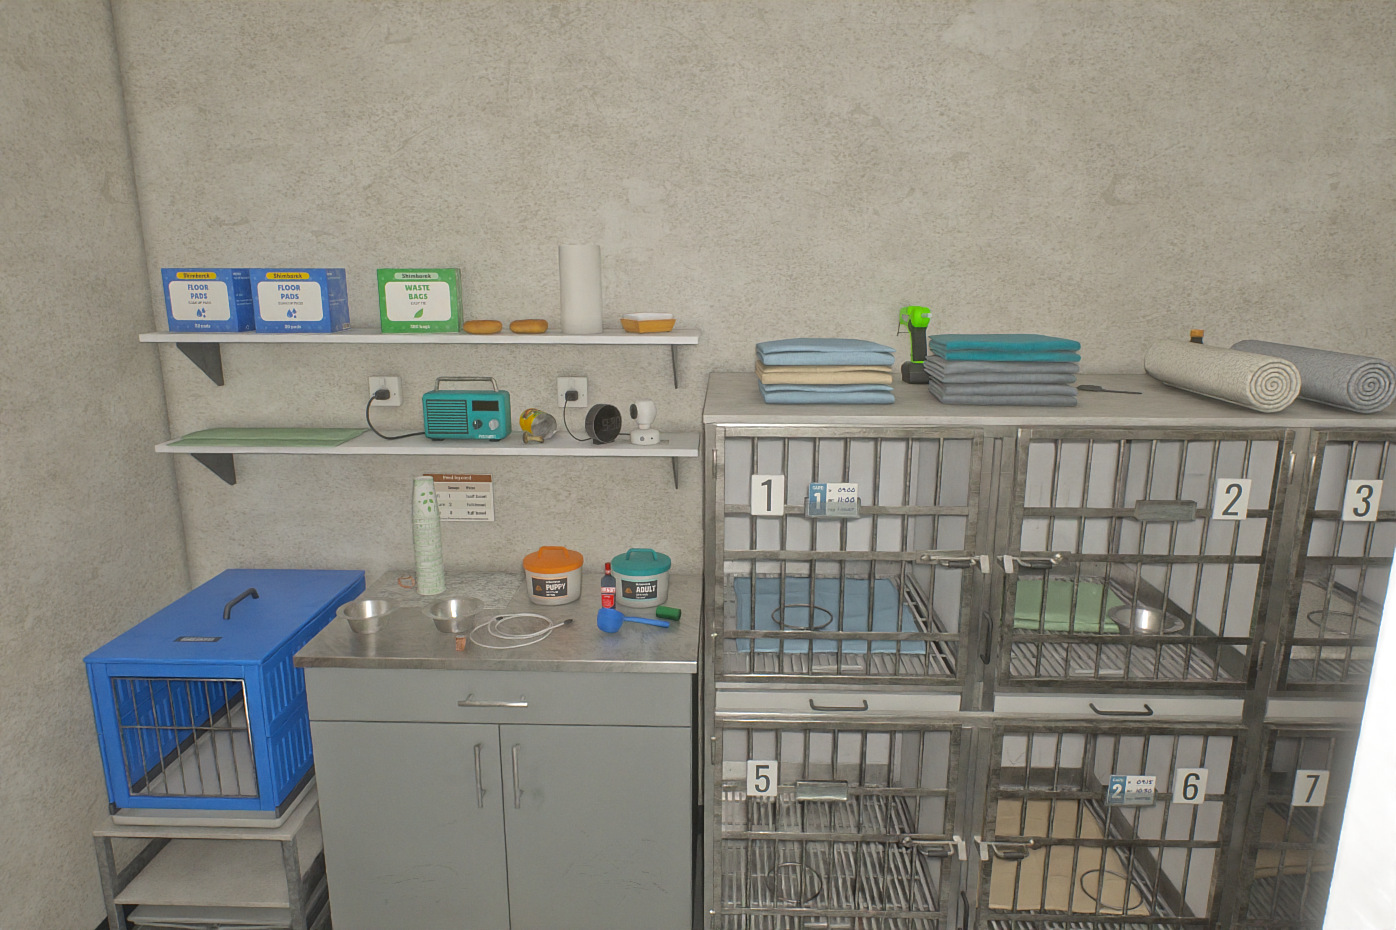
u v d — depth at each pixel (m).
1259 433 1.759
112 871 2.187
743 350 2.493
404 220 2.439
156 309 2.516
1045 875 2.009
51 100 2.131
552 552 2.490
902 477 2.546
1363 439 1.755
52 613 2.147
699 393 2.524
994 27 2.283
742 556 1.852
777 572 2.624
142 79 2.375
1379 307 2.414
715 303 2.465
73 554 2.214
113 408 2.355
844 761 2.760
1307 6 2.250
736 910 2.051
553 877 2.230
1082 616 2.220
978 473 1.794
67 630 2.196
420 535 2.433
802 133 2.356
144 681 2.282
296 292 2.290
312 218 2.445
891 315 2.458
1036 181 2.366
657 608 2.313
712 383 2.269
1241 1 2.252
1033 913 2.215
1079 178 2.361
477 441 2.413
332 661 2.094
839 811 2.718
